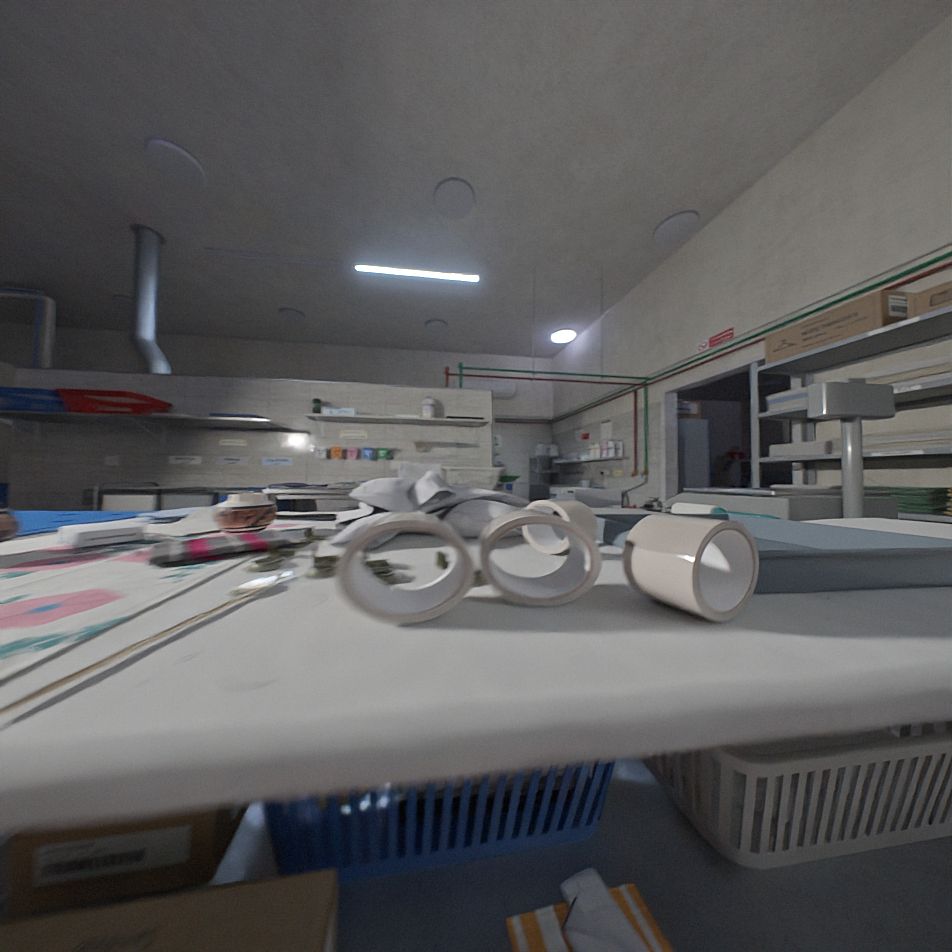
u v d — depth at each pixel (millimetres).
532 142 1860
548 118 1736
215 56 1493
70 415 1884
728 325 2260
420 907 394
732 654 172
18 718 122
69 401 1934
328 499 1800
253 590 261
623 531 425
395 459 2455
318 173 2064
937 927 381
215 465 2282
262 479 2321
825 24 1369
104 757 108
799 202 1852
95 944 304
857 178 1608
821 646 181
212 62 1515
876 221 1538
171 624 200
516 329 4193
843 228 1657
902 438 1204
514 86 1596
